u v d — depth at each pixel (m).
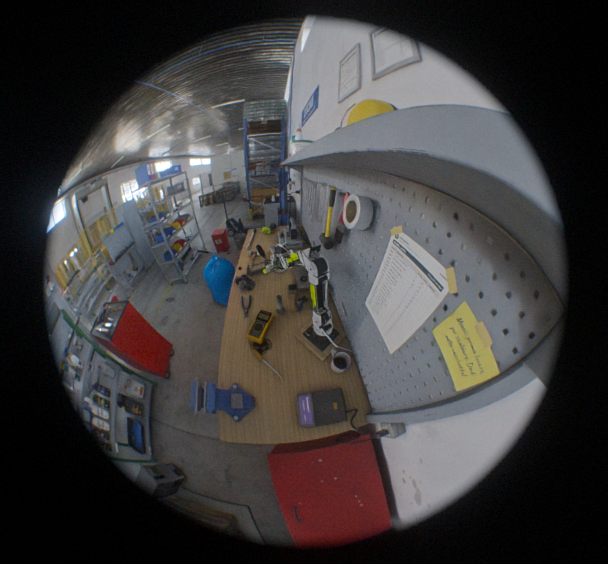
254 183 4.421
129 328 0.666
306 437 0.406
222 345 0.695
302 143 0.538
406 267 0.310
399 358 0.338
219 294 1.783
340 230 0.597
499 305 0.090
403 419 0.249
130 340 0.643
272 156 3.316
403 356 0.323
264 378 0.598
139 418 0.440
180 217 2.111
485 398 0.064
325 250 0.965
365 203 0.392
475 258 0.134
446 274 0.199
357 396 0.540
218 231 2.744
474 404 0.080
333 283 0.877
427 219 0.225
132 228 1.781
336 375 0.622
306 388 0.575
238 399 0.431
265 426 0.431
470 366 0.126
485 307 0.117
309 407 0.463
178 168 1.604
